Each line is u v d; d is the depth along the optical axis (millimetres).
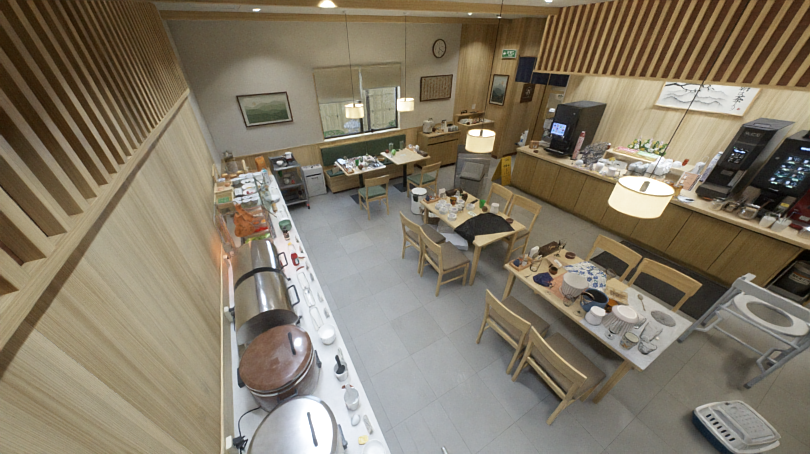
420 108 6069
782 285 3026
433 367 2561
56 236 685
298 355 1457
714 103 3584
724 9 2732
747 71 2699
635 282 3399
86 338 717
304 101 4872
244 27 4004
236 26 3957
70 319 687
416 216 4821
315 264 3810
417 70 5604
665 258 3766
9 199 569
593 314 2043
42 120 735
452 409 2263
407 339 2810
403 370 2543
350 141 5656
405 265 3755
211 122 4370
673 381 2413
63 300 685
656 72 3294
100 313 795
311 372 1511
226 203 2334
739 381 2401
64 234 692
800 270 2876
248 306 1687
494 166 6698
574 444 2050
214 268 2140
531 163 5125
